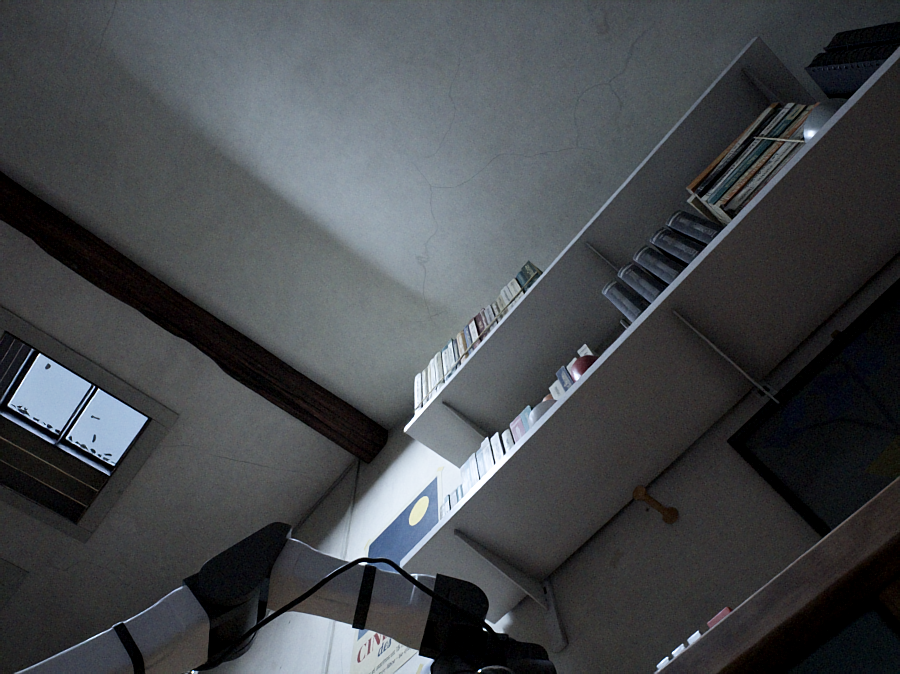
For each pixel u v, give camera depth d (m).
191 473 2.298
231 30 1.343
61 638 2.584
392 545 1.547
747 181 0.938
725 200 0.954
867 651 0.228
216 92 1.455
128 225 1.823
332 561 0.648
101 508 2.322
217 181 1.633
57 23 1.430
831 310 0.800
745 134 1.022
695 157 1.137
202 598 0.557
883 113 0.706
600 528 0.940
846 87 0.877
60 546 2.398
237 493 2.343
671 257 0.966
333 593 0.612
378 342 1.906
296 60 1.355
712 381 0.832
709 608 0.699
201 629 0.535
